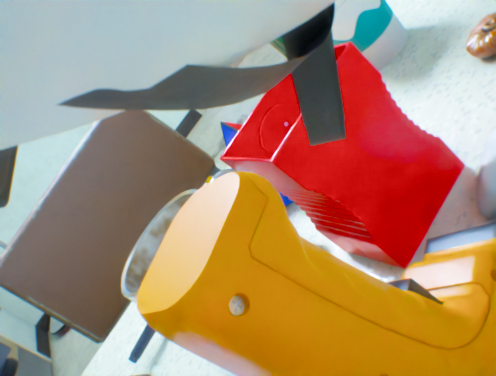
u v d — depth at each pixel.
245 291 0.129
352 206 0.283
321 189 0.274
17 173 3.571
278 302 0.133
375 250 0.304
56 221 0.922
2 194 0.067
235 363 0.140
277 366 0.136
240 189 0.138
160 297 0.135
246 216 0.136
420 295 0.172
